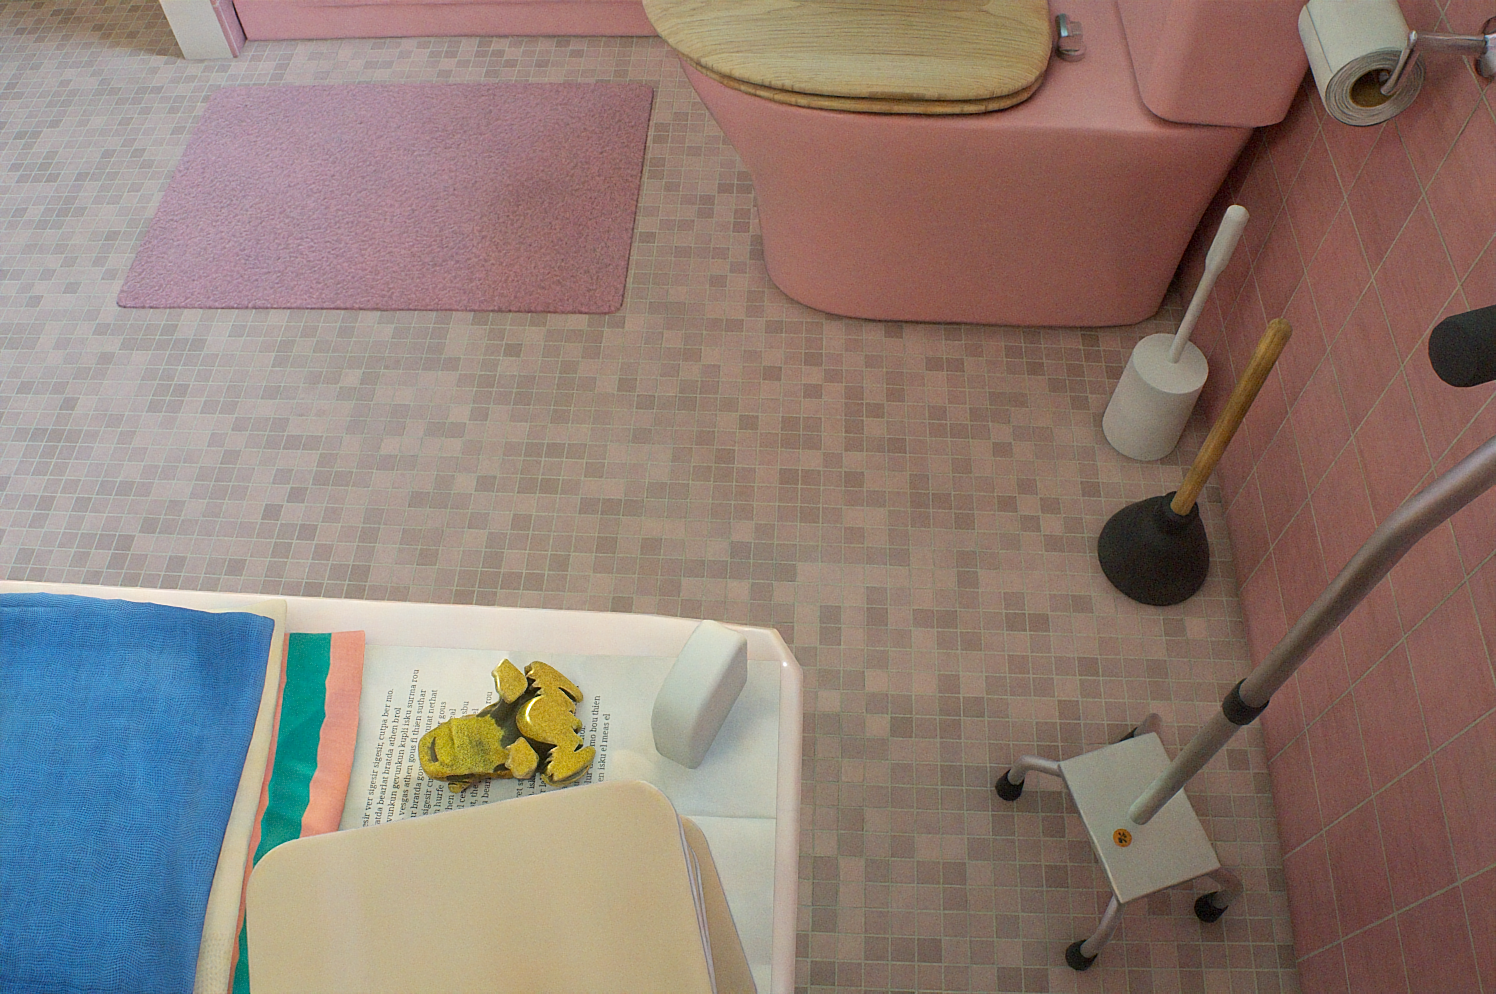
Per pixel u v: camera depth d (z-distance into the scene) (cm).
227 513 144.3
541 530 142.1
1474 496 60.2
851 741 127.3
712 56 118.7
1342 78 90.5
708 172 174.2
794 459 146.7
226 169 177.1
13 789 40.8
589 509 143.5
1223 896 110.8
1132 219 135.4
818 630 134.4
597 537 141.4
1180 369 135.1
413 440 149.5
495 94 184.3
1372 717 101.6
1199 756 93.6
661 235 167.4
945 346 155.8
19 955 37.7
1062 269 145.9
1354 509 107.1
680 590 137.5
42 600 44.5
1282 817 119.4
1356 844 102.8
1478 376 46.2
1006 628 134.0
